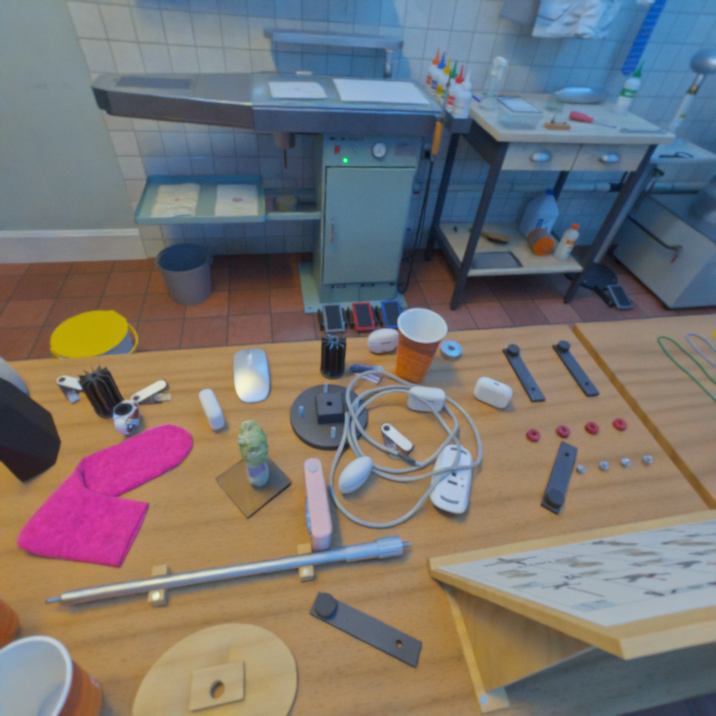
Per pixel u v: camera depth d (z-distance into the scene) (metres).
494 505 0.603
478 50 1.953
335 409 0.654
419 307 2.275
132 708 0.422
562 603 0.299
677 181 2.666
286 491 0.593
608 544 0.512
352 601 0.503
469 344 0.835
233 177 2.008
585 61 2.070
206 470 0.605
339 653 0.466
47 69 1.736
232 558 0.526
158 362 0.739
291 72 1.842
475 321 2.232
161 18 1.681
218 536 0.543
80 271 2.263
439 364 0.790
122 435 0.633
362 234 1.934
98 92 1.449
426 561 0.542
